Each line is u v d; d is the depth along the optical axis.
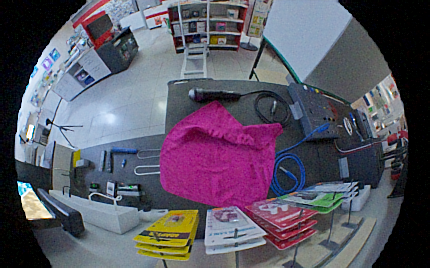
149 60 1.582
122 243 0.200
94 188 0.536
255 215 0.219
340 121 0.403
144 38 1.922
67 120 1.291
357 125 0.423
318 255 0.085
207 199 0.306
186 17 0.939
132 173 0.602
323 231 0.139
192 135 0.340
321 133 0.313
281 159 0.334
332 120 0.334
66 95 1.112
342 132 0.386
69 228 0.099
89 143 1.186
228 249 0.100
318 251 0.094
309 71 0.462
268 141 0.349
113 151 0.596
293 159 0.340
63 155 0.500
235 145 0.343
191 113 0.365
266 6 0.669
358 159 0.235
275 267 0.107
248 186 0.317
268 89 0.404
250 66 1.559
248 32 1.317
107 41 0.761
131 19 1.476
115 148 0.595
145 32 2.087
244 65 1.557
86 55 0.701
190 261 0.158
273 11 0.401
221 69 1.505
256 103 0.378
